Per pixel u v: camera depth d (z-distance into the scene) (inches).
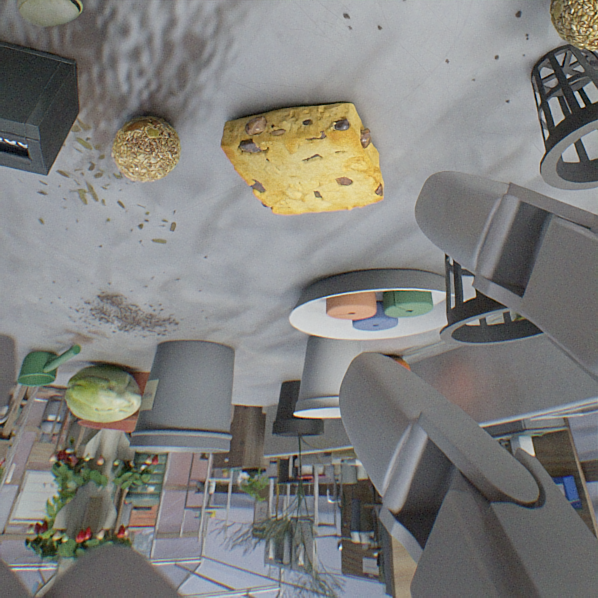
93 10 6.80
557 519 2.66
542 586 2.09
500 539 2.42
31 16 6.28
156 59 7.60
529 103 8.86
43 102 6.62
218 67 7.79
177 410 17.45
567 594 2.08
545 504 2.78
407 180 10.49
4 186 10.30
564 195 11.60
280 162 8.38
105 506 65.52
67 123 7.72
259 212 11.26
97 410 21.47
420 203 4.76
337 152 8.32
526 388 18.75
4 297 16.04
